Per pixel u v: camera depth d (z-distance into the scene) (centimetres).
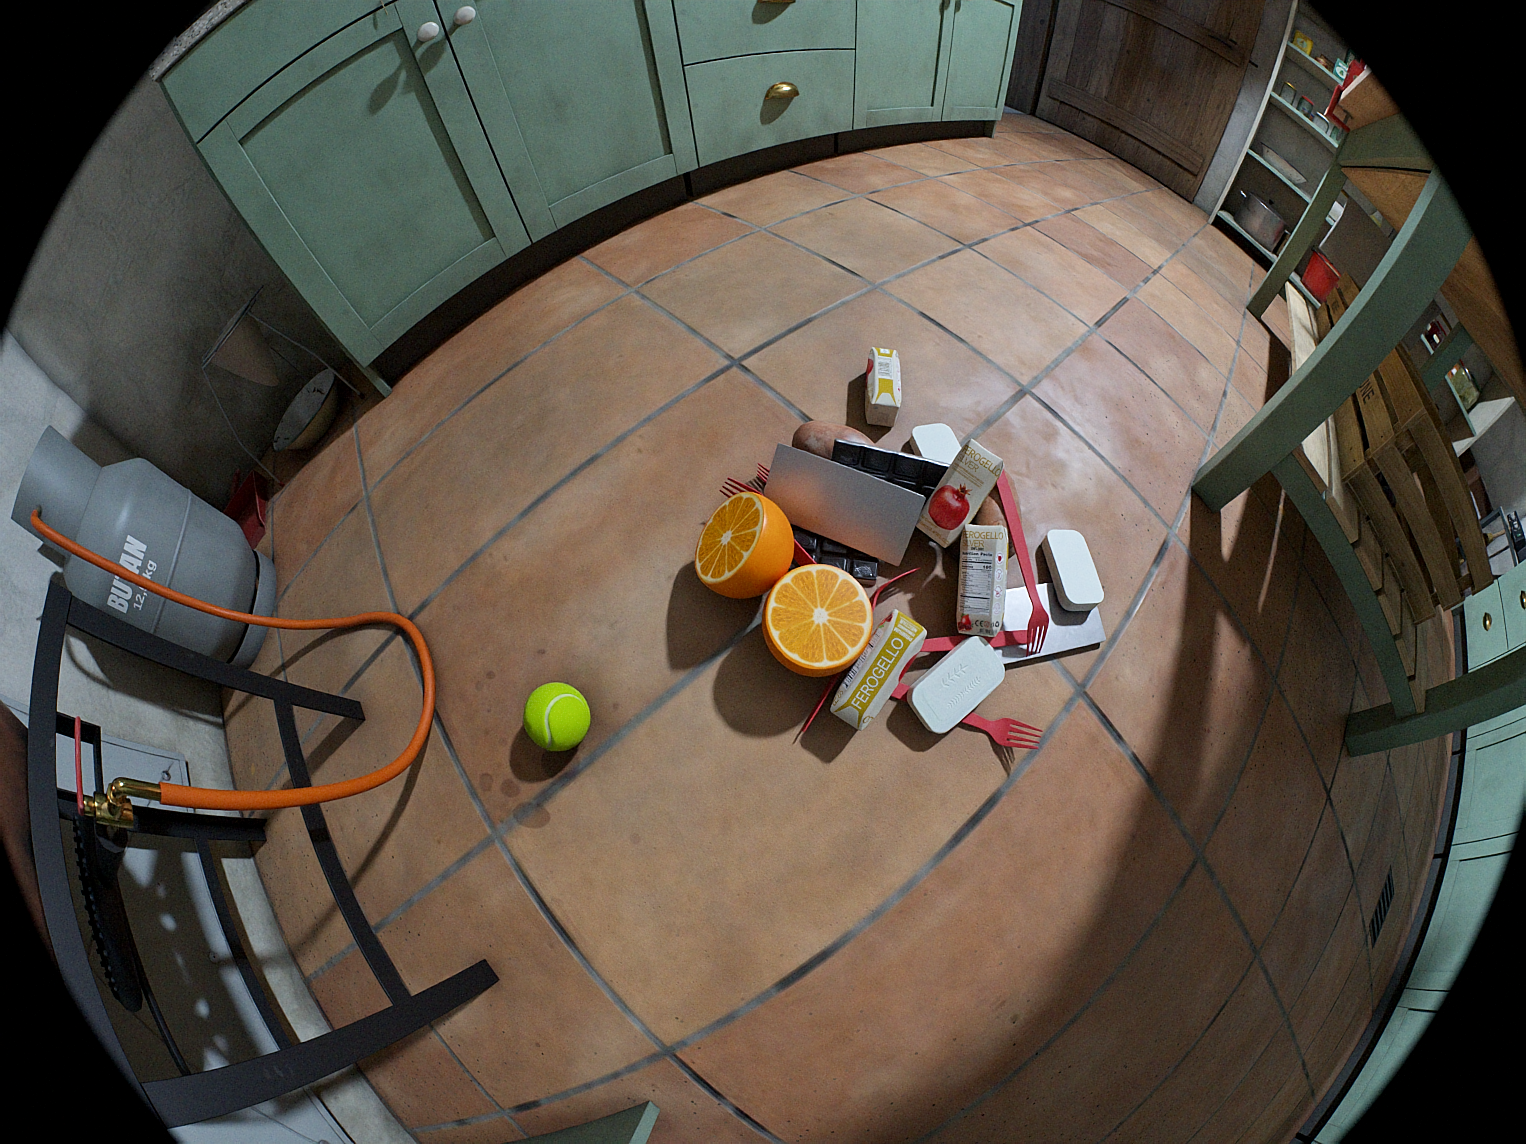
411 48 19.3
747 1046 30.8
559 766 42.1
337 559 53.9
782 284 65.5
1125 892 32.3
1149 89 70.3
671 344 61.5
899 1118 25.4
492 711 44.4
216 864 27.4
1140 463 50.2
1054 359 57.5
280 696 31.2
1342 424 27.2
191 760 33.0
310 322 60.9
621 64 42.9
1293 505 46.1
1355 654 34.4
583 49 36.7
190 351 35.9
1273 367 59.9
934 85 74.6
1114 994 27.5
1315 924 19.8
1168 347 59.6
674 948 35.2
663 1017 32.3
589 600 48.2
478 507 54.0
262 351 44.8
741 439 54.2
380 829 39.5
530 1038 30.6
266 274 43.0
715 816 39.8
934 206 76.7
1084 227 76.9
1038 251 70.0
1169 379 56.3
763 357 59.1
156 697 29.4
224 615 34.6
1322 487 26.8
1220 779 34.5
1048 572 45.8
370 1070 24.4
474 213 52.1
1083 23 61.5
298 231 30.4
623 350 62.0
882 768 40.3
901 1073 28.1
